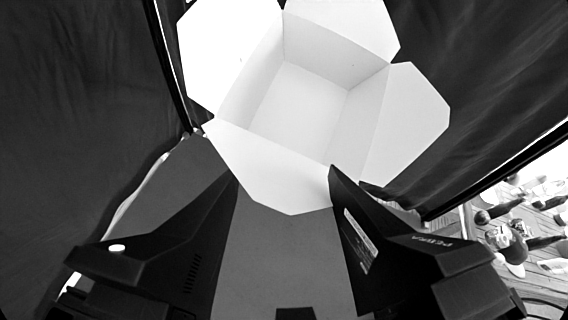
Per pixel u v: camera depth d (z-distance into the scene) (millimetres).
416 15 176
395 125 128
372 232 62
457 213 1411
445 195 374
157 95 409
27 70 135
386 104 141
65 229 240
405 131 120
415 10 173
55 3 135
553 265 394
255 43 135
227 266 360
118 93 311
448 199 370
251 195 81
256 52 142
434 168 348
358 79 190
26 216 167
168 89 444
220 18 100
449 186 356
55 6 137
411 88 127
